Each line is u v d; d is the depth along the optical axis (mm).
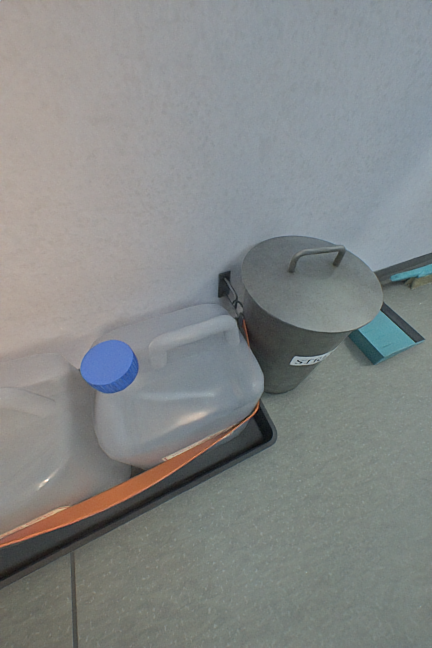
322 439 512
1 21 176
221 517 425
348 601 369
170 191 319
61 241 309
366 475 475
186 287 471
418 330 711
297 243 415
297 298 330
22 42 186
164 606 358
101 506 313
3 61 189
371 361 634
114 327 472
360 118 352
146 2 196
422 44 310
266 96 282
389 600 372
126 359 263
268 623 352
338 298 332
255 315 377
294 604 365
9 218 268
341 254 349
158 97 243
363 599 371
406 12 276
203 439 351
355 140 377
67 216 290
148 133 262
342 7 249
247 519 425
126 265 377
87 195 282
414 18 284
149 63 223
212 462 474
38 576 372
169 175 303
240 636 344
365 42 282
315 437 514
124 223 325
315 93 301
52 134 231
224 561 391
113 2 189
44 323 395
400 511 441
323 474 472
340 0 245
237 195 364
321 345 359
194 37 222
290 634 347
